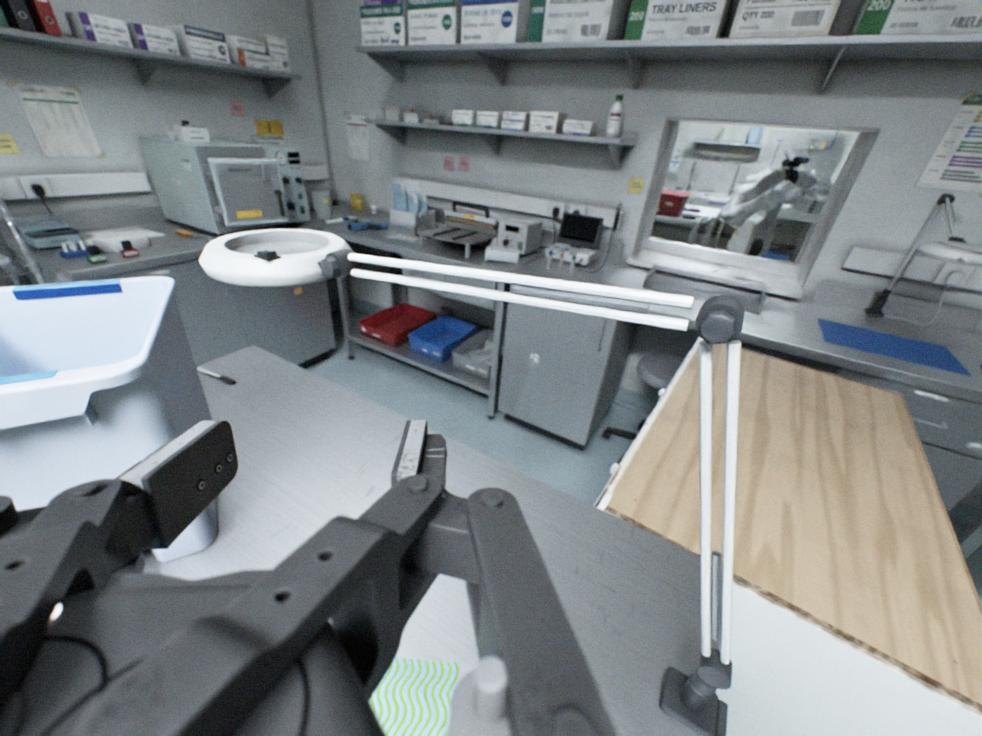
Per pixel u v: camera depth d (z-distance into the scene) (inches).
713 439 37.99
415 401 99.10
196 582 2.83
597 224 82.44
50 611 2.45
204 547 23.96
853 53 56.14
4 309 22.36
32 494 17.90
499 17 71.25
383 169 112.07
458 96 92.64
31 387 15.13
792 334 58.79
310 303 99.79
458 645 20.54
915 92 58.12
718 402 43.56
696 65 69.15
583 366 75.33
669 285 70.27
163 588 2.74
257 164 79.16
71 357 24.69
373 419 35.56
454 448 33.08
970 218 60.44
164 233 81.67
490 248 80.02
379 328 114.42
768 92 65.97
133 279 24.81
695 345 55.57
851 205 66.51
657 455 35.51
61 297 23.25
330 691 2.15
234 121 96.38
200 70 87.76
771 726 28.49
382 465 30.90
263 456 30.85
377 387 103.16
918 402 51.97
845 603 24.93
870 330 61.51
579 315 71.39
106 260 65.31
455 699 2.35
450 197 102.82
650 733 18.02
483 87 88.93
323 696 2.12
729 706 30.10
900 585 26.24
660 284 75.14
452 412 96.32
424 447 4.99
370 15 83.25
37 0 59.96
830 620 23.95
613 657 20.56
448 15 75.42
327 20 101.73
